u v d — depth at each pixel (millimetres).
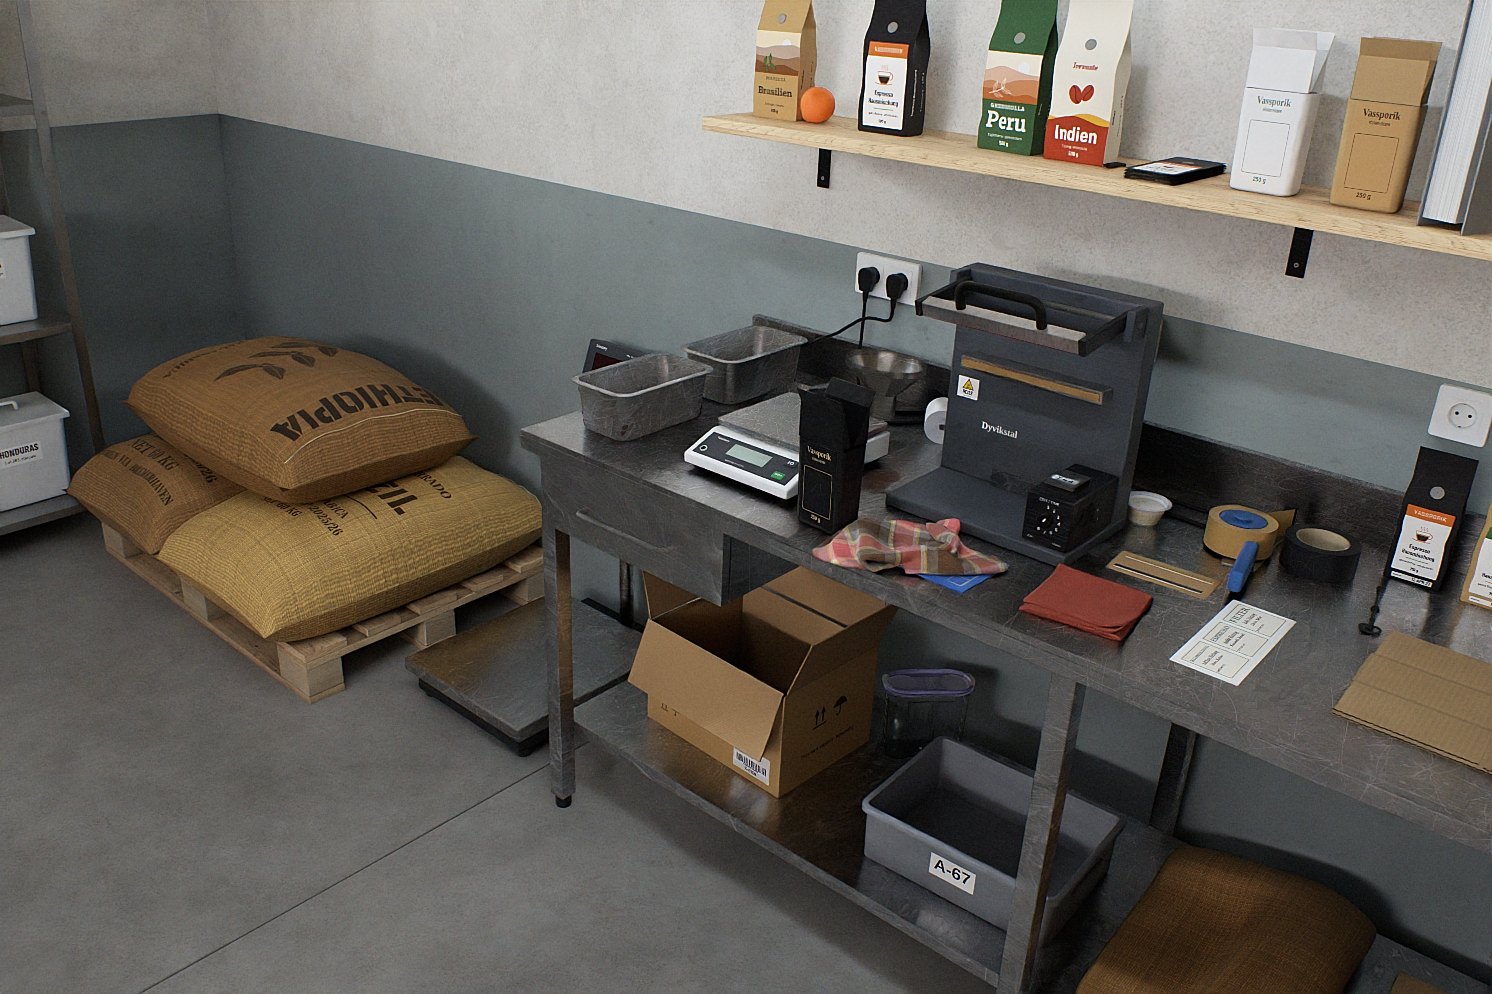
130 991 2162
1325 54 1743
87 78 3827
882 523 1959
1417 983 1954
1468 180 1568
